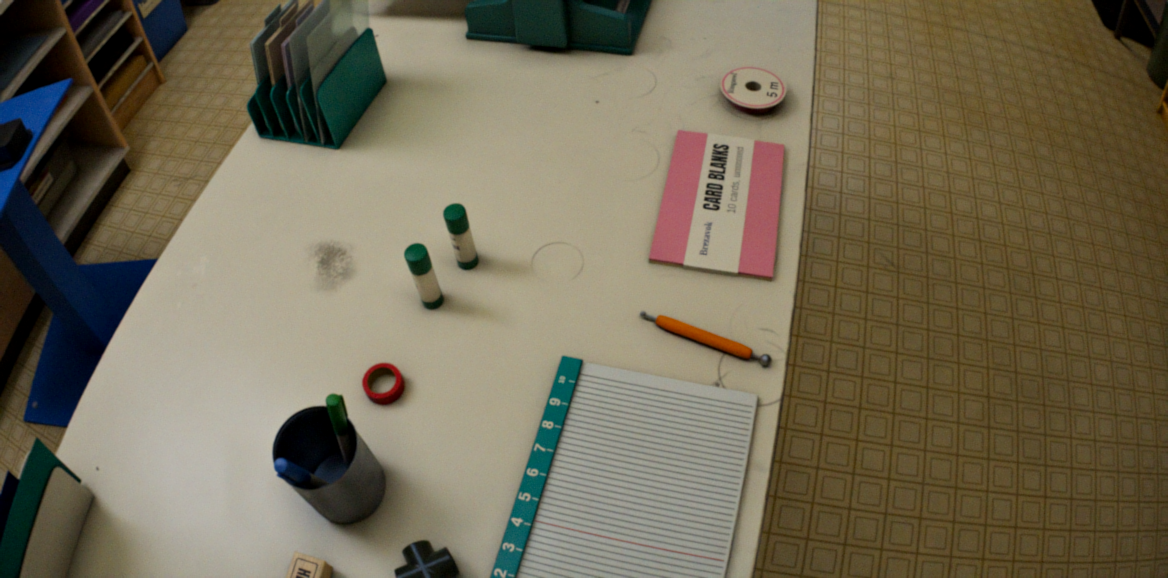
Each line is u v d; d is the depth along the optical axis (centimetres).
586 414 72.9
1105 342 156.8
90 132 203.2
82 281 157.3
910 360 159.5
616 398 73.8
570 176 93.7
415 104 104.4
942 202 187.7
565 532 65.6
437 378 77.0
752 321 79.3
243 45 252.9
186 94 237.8
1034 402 149.6
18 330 170.9
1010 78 220.2
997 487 138.4
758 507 66.6
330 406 60.4
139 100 234.7
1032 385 152.3
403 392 76.2
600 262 85.2
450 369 77.6
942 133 204.1
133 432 73.7
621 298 82.0
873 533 136.0
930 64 224.4
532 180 93.7
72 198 193.1
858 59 226.3
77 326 159.0
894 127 206.1
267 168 98.5
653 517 66.1
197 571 63.8
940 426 148.9
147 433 73.6
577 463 69.8
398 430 73.5
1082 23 244.4
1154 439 137.9
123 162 210.9
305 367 78.5
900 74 221.3
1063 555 125.9
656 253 84.6
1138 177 191.0
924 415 150.9
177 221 199.2
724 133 97.2
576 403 73.7
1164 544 119.9
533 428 73.1
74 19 189.4
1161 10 235.2
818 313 168.9
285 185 96.1
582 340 79.0
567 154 96.2
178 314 83.8
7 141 111.4
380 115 103.4
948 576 128.2
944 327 164.1
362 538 66.4
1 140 112.1
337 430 62.9
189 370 78.7
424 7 120.3
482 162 96.2
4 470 147.8
